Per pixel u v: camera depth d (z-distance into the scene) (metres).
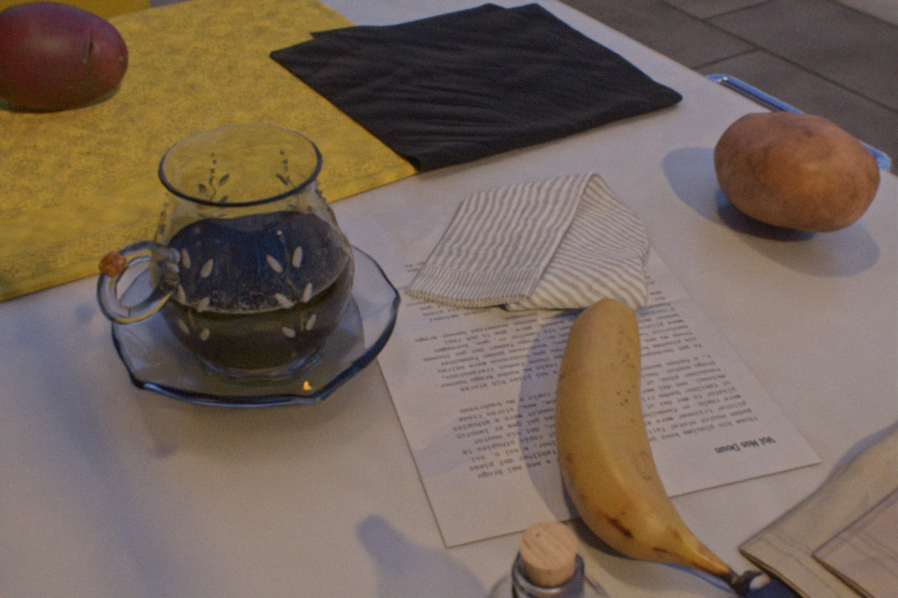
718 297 0.527
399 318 0.504
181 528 0.397
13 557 0.384
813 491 0.421
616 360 0.427
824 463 0.434
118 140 0.632
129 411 0.448
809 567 0.382
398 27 0.786
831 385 0.475
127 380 0.464
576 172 0.626
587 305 0.504
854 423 0.454
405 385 0.465
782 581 0.381
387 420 0.448
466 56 0.747
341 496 0.412
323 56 0.731
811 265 0.553
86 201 0.575
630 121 0.682
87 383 0.462
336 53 0.735
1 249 0.535
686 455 0.434
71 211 0.566
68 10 0.627
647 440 0.401
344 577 0.381
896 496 0.408
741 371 0.479
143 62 0.724
